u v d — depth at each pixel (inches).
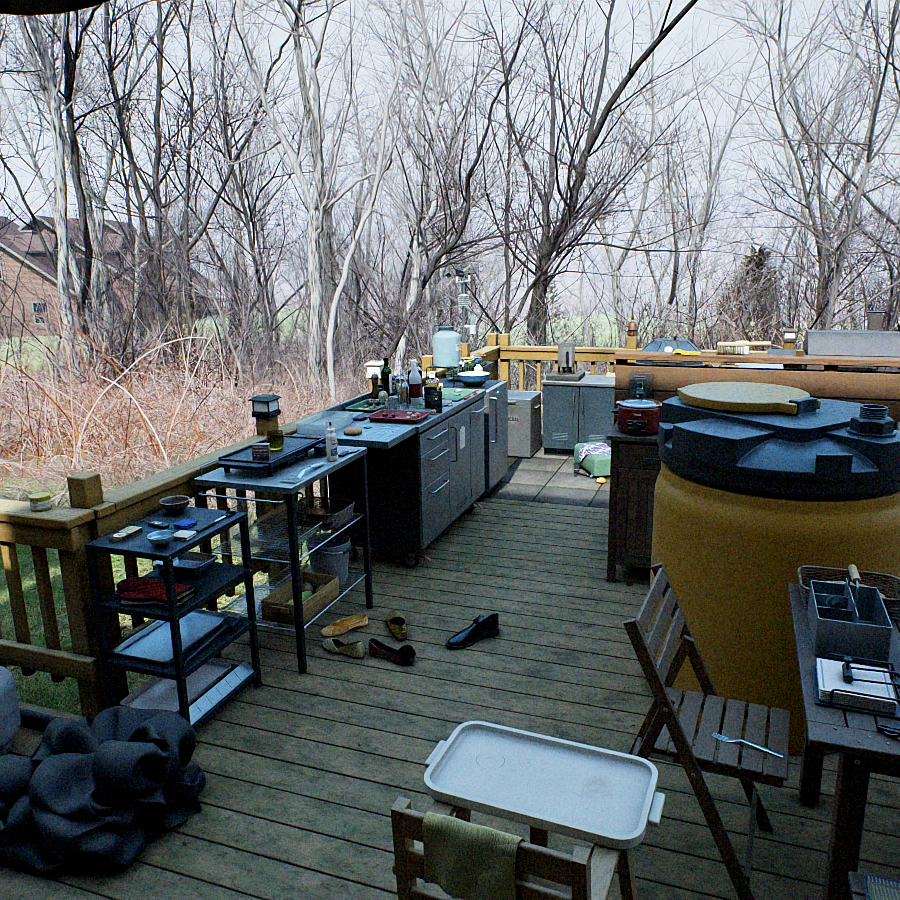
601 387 271.42
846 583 91.09
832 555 107.01
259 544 140.90
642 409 164.25
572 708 127.69
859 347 240.56
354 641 151.22
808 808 103.94
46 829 93.32
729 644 114.67
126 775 95.98
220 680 132.12
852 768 72.93
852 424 110.40
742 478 108.87
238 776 112.56
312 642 151.09
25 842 96.67
